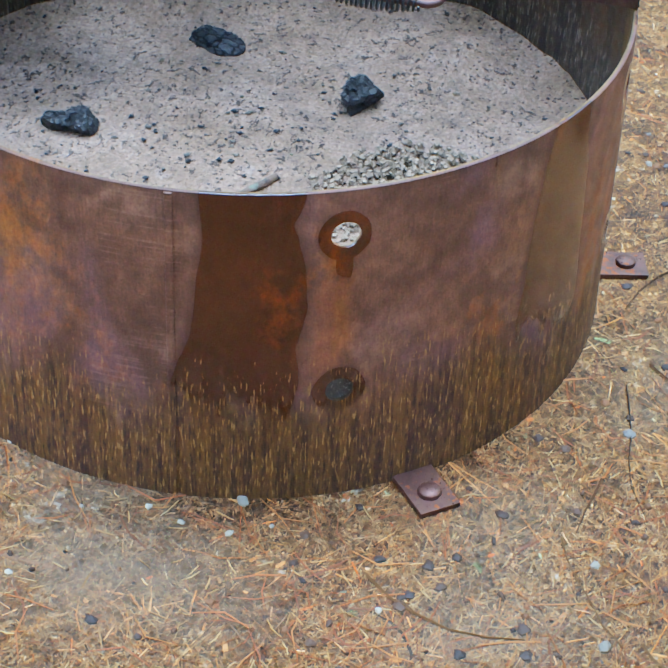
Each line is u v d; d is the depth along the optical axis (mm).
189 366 1808
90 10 2333
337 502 1909
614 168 2004
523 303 1901
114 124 2137
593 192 1930
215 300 1757
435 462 1951
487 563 1850
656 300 2187
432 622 1786
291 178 2069
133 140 2113
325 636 1769
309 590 1814
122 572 1824
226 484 1897
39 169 1718
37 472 1928
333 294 1765
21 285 1816
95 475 1924
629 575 1844
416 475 1935
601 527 1895
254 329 1778
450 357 1871
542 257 1886
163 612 1786
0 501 1893
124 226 1722
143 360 1812
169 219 1704
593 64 2166
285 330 1781
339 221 1715
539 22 2263
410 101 2195
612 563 1856
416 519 1894
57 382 1868
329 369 1819
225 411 1839
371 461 1909
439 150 2098
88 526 1870
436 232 1763
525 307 1907
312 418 1853
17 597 1794
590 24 2158
